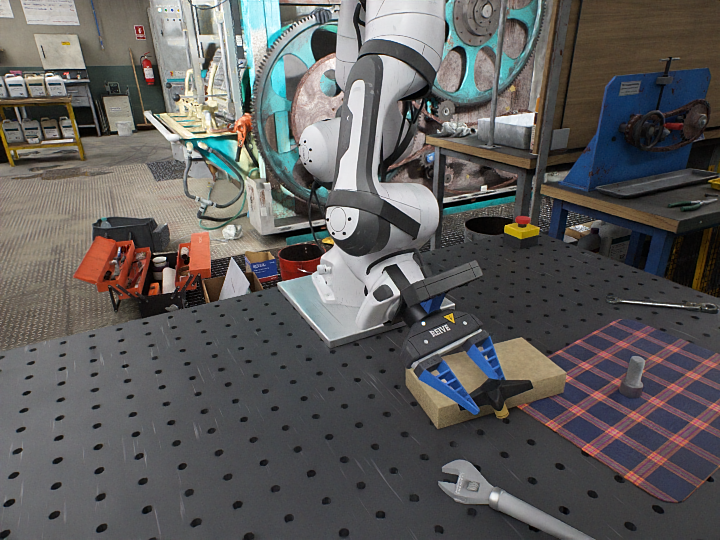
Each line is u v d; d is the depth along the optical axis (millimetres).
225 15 3296
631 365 776
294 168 3643
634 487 635
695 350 906
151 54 8571
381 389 822
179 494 639
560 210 1768
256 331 1003
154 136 8127
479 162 2094
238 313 1074
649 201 1544
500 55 1875
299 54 3224
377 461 679
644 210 1464
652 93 1625
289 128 3720
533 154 1864
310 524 593
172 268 3036
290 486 645
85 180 5359
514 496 624
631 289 1136
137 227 3263
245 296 1149
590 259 1299
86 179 5402
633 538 571
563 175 5074
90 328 2457
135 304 2679
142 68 8487
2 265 3225
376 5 643
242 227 3820
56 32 7909
